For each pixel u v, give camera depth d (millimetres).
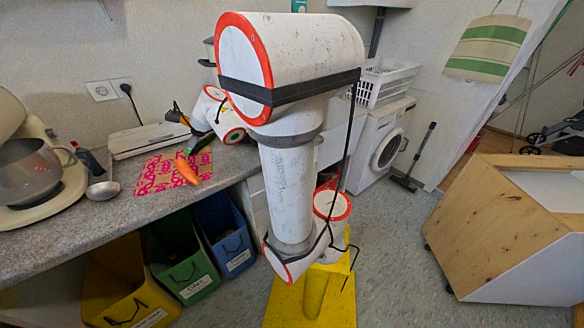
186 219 1207
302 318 1066
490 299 1028
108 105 859
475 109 1362
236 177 760
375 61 1680
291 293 1161
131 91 876
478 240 962
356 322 1064
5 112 538
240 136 592
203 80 1050
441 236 1214
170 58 916
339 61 227
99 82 799
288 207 325
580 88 2179
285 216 340
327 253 569
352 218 1613
